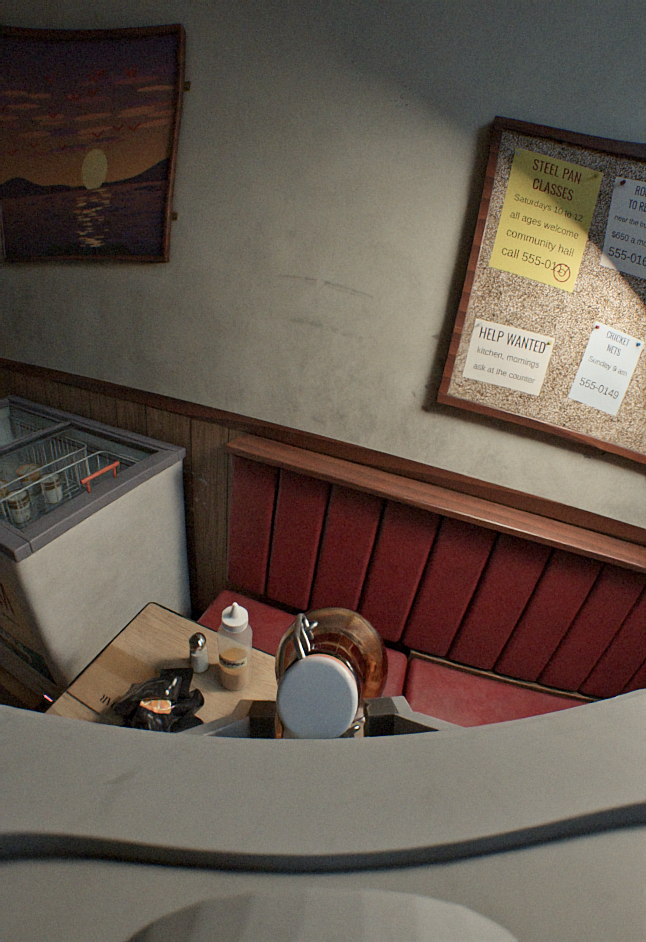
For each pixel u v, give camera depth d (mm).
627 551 864
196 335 1069
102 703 550
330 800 52
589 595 915
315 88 711
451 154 703
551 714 76
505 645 1047
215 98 773
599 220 649
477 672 1087
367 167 766
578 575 897
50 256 1095
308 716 93
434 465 1012
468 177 714
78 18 777
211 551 1404
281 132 778
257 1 658
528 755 59
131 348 1156
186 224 941
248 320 1005
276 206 861
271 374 1049
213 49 721
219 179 866
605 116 574
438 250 801
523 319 791
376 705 112
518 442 918
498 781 53
